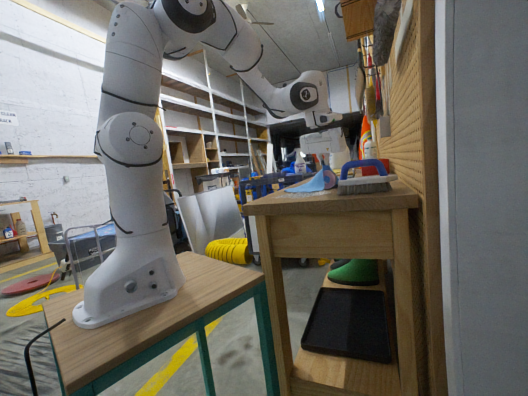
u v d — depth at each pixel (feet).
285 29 24.203
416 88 1.918
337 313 3.979
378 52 2.660
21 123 13.664
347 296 4.432
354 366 2.946
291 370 3.002
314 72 2.683
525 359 1.465
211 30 2.047
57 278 9.099
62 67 15.665
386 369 2.855
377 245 2.314
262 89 2.753
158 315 1.524
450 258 1.522
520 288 1.414
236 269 2.099
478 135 1.367
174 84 23.576
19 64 13.839
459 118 1.385
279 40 26.178
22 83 13.863
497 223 1.401
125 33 1.648
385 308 3.820
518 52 1.264
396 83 3.036
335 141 2.735
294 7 21.012
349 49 30.510
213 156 27.669
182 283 1.911
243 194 7.832
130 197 1.659
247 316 5.459
